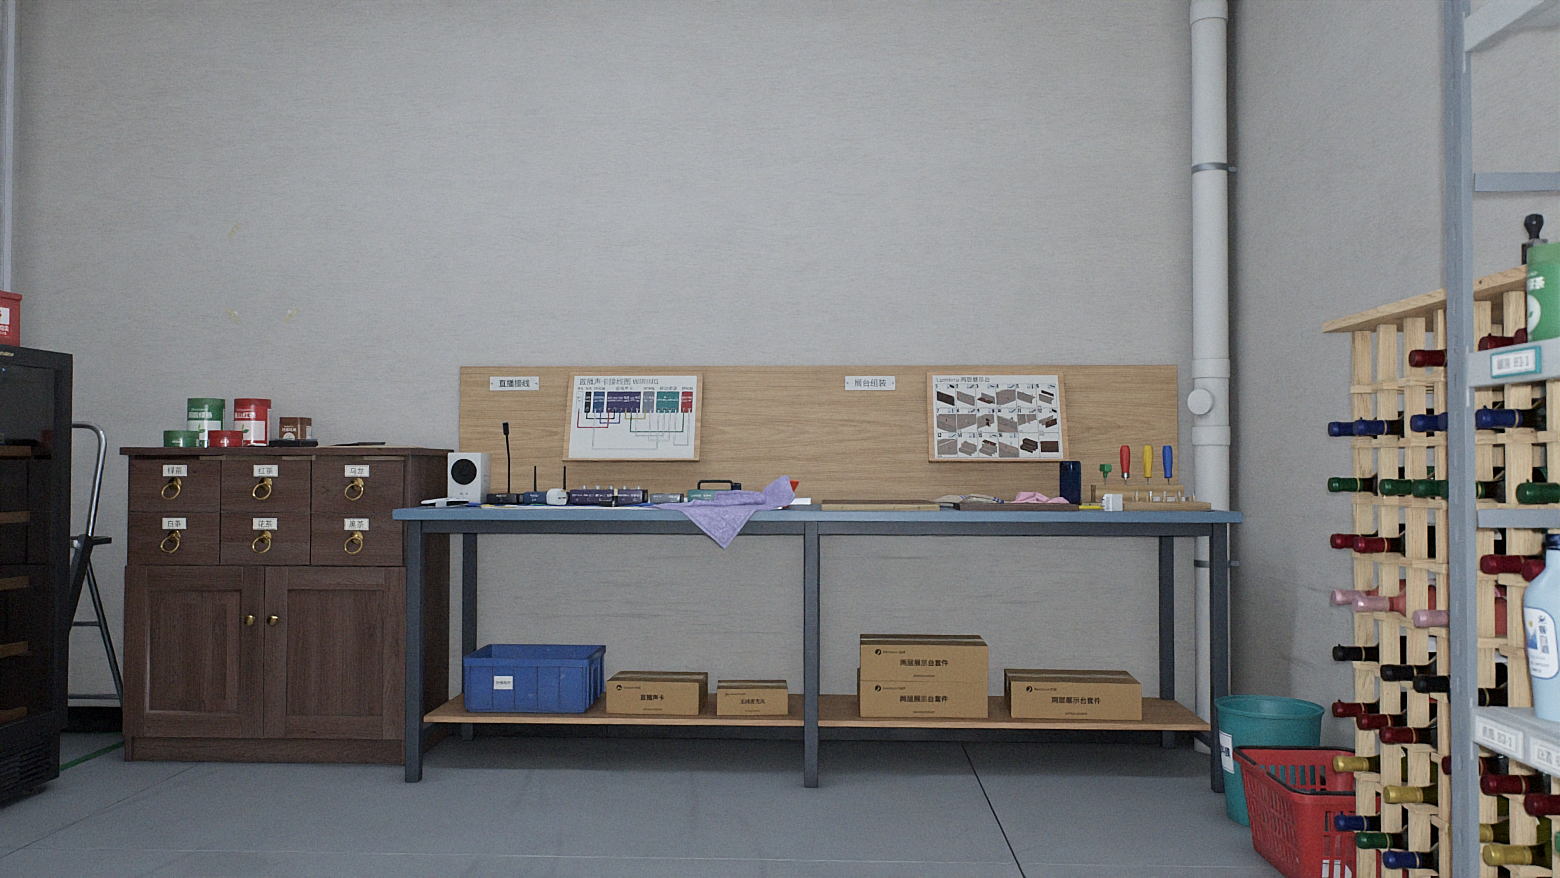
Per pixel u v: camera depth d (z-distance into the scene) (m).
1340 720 3.169
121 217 4.235
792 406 4.102
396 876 2.727
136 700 3.754
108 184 4.240
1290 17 3.517
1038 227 4.098
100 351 4.227
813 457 4.095
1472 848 1.603
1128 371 4.056
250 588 3.746
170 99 4.237
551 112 4.178
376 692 3.730
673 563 4.125
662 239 4.152
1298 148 3.456
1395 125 2.863
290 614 3.747
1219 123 3.943
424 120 4.197
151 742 3.787
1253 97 3.824
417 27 4.205
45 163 4.251
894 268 4.115
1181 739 4.027
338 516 3.740
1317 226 3.321
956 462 3.979
